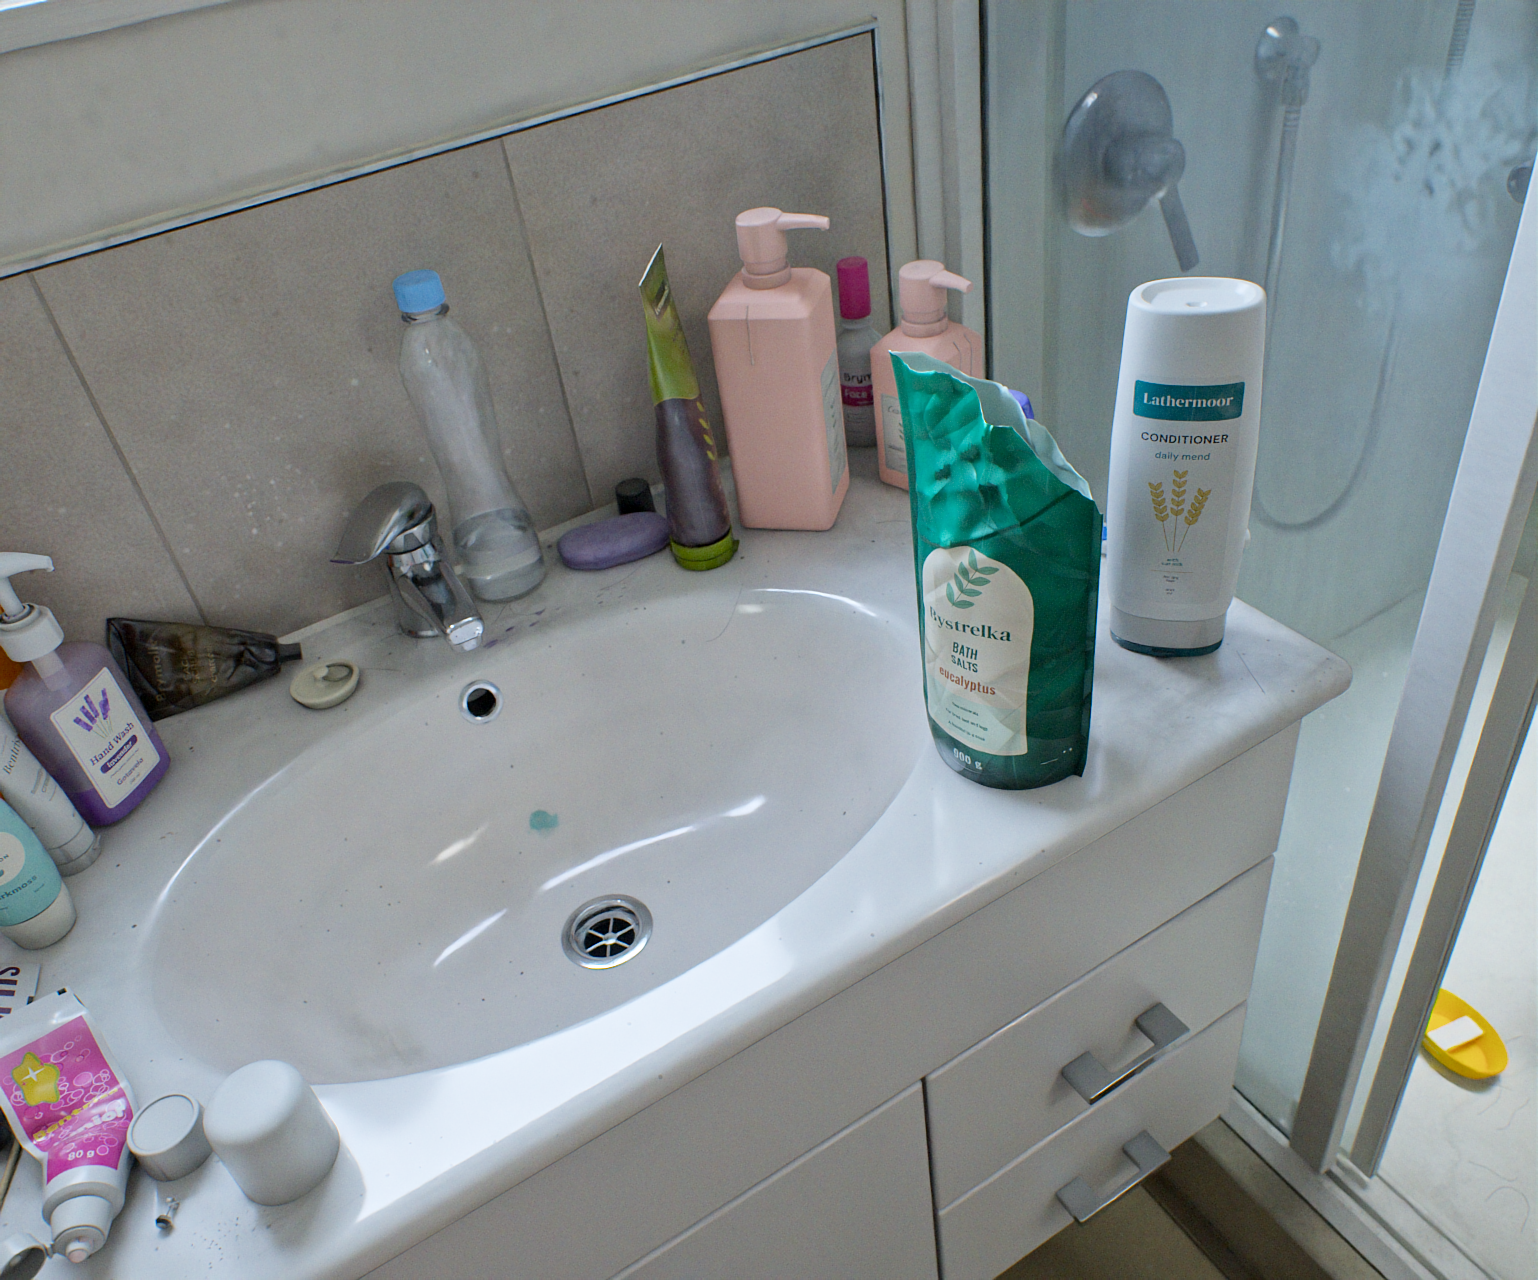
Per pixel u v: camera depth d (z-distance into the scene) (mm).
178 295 757
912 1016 694
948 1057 738
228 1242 539
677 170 883
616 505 993
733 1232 709
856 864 662
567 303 890
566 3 800
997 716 651
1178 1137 999
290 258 780
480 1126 567
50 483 772
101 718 742
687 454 843
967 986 709
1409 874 895
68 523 789
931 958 675
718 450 1020
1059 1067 823
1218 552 704
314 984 757
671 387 809
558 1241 624
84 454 774
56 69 681
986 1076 775
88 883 730
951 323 896
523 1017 766
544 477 949
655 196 885
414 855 835
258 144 749
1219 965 875
